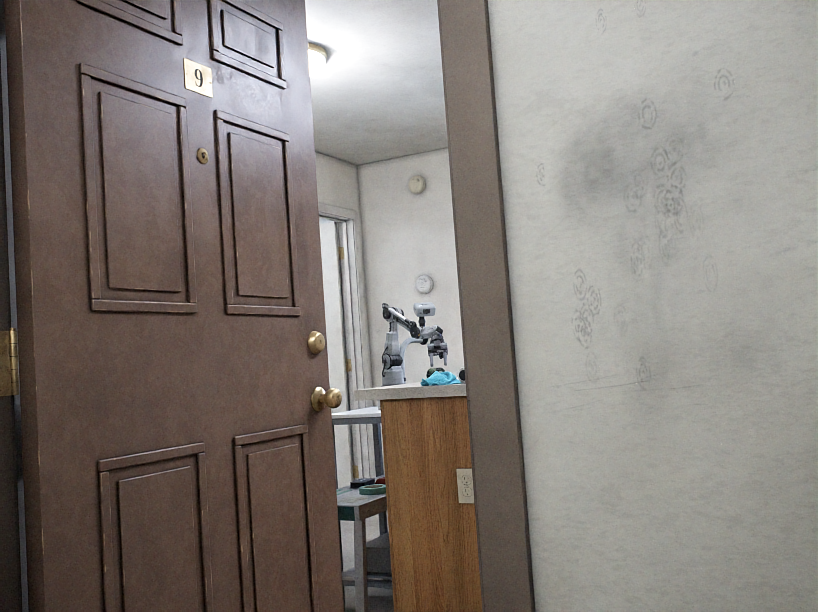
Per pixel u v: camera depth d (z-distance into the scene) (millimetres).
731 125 816
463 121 937
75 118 1593
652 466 843
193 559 1753
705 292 824
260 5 2154
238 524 1892
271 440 2029
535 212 907
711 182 824
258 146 2083
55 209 1533
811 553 775
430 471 2825
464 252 932
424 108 4817
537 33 911
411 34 3709
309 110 2312
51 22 1564
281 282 2115
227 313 1923
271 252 2090
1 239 1487
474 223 927
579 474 878
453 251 5719
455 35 944
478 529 929
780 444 789
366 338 5980
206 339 1858
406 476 2867
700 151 829
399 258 5913
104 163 1639
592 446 872
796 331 785
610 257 868
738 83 814
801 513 779
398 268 5915
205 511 1795
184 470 1754
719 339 817
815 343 777
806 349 781
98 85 1650
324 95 4460
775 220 796
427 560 2822
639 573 846
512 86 923
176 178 1821
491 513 909
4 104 1690
